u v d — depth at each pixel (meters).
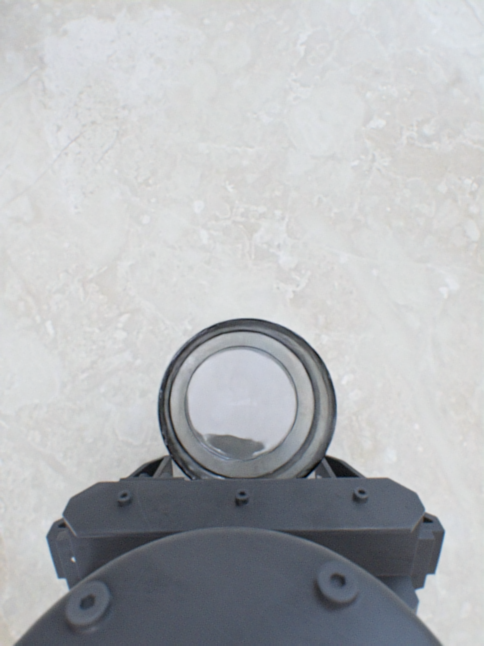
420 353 0.266
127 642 0.051
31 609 0.237
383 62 0.300
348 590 0.054
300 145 0.288
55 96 0.290
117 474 0.250
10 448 0.251
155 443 0.254
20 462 0.250
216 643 0.050
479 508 0.251
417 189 0.284
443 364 0.265
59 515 0.246
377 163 0.287
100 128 0.287
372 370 0.263
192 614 0.054
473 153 0.290
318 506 0.125
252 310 0.268
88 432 0.254
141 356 0.262
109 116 0.289
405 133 0.291
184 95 0.292
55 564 0.161
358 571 0.058
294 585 0.057
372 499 0.127
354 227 0.279
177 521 0.121
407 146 0.289
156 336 0.264
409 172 0.286
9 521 0.245
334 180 0.284
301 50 0.300
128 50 0.297
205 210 0.279
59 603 0.056
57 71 0.293
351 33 0.303
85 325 0.264
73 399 0.257
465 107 0.295
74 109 0.289
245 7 0.305
